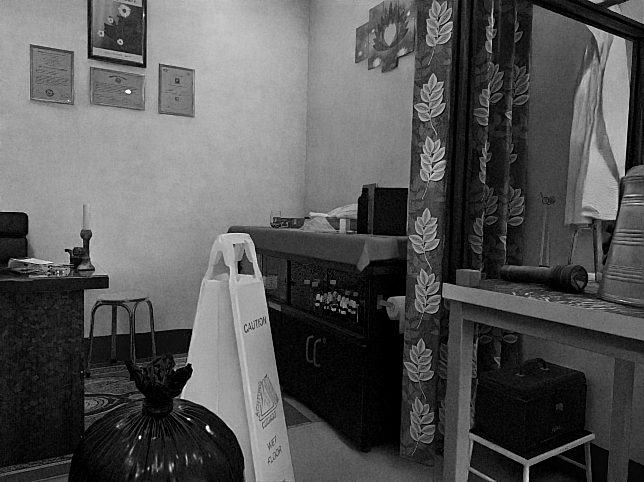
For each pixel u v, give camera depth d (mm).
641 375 1730
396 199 2335
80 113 3097
